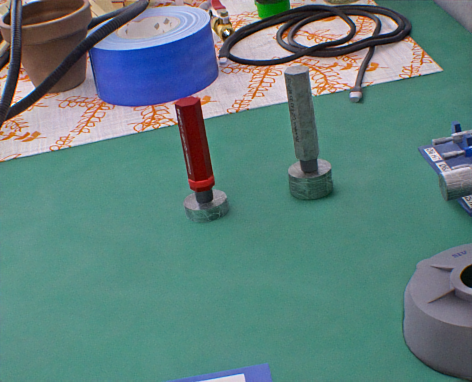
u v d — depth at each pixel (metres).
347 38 1.377
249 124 1.204
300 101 0.997
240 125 1.205
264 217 1.014
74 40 1.341
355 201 1.015
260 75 1.324
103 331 0.884
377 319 0.843
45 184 1.146
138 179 1.123
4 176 1.179
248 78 1.321
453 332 0.747
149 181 1.115
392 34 1.363
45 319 0.912
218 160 1.135
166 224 1.029
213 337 0.854
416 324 0.773
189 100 0.991
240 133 1.186
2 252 1.027
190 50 1.281
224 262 0.953
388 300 0.863
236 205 1.042
